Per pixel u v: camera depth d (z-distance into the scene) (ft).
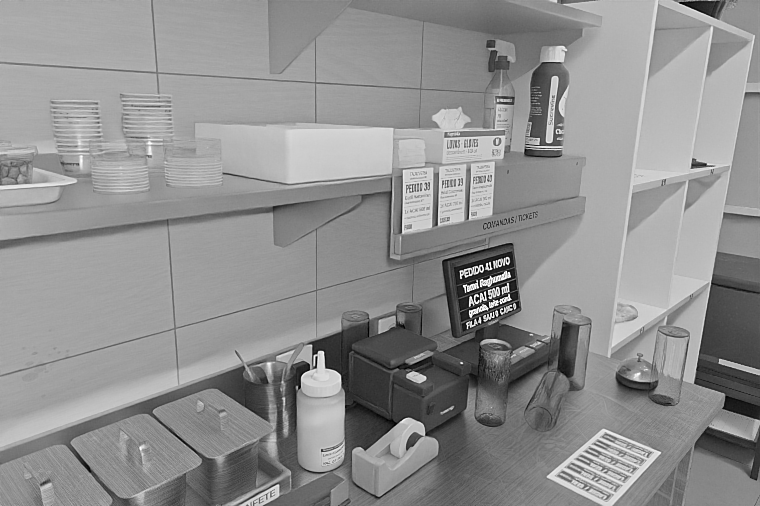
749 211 8.951
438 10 3.552
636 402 3.767
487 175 3.357
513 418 3.531
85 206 1.820
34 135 2.442
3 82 2.329
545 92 4.070
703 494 7.502
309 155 2.457
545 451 3.200
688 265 6.654
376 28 3.727
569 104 4.481
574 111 4.462
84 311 2.727
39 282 2.563
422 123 4.231
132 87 2.693
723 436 8.049
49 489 2.176
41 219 1.721
